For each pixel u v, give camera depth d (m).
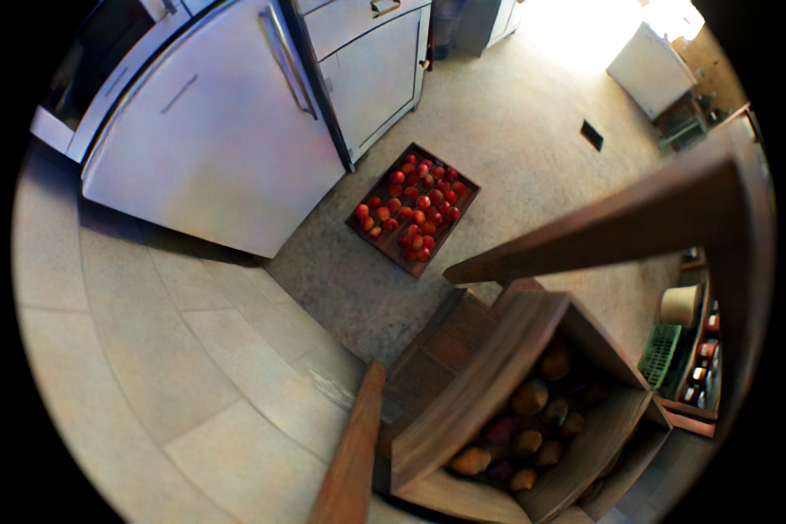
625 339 0.860
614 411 0.283
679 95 0.612
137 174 0.234
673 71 0.504
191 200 0.396
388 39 0.516
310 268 0.944
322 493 0.193
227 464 0.156
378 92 0.698
